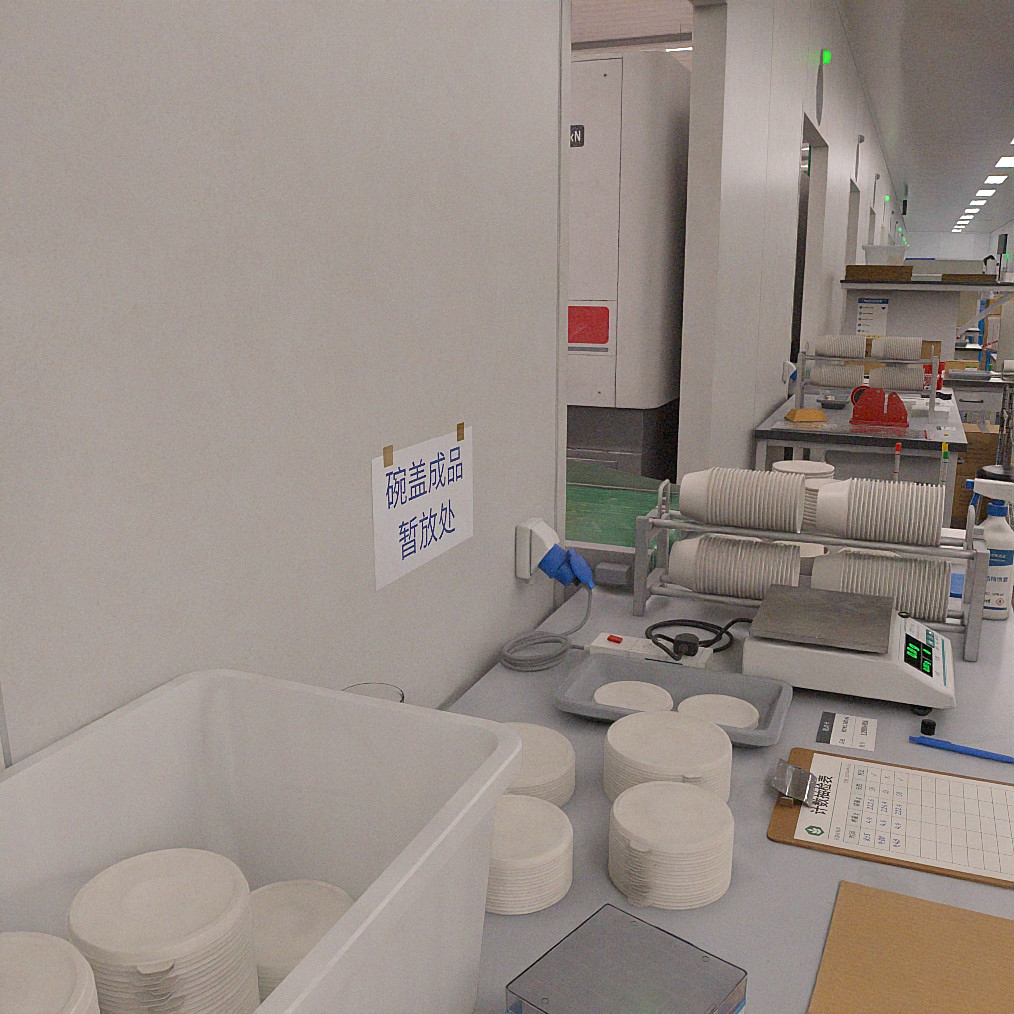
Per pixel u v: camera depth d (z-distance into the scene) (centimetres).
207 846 87.8
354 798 82.9
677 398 384.7
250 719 86.2
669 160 321.5
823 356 419.0
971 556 153.8
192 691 85.9
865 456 387.4
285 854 86.8
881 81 819.7
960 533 219.3
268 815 87.0
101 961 56.6
